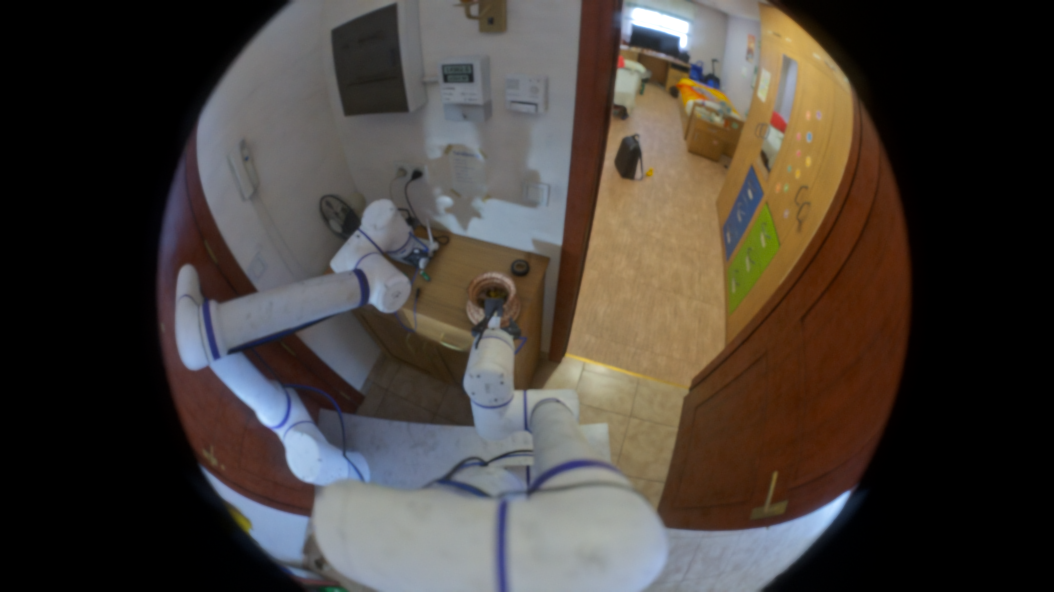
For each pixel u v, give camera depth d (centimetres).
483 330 69.6
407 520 15.7
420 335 120.5
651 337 193.1
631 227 251.1
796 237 117.9
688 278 221.4
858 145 33.7
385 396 167.1
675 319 200.8
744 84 314.9
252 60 29.4
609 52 55.1
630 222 254.6
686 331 195.3
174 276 30.7
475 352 69.1
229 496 33.2
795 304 79.1
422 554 13.4
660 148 337.3
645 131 363.3
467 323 100.3
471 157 92.9
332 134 95.5
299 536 86.6
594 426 100.2
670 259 231.9
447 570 12.8
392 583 11.4
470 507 18.2
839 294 53.0
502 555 14.1
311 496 112.6
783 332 83.3
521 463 92.7
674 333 194.6
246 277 73.5
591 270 223.8
